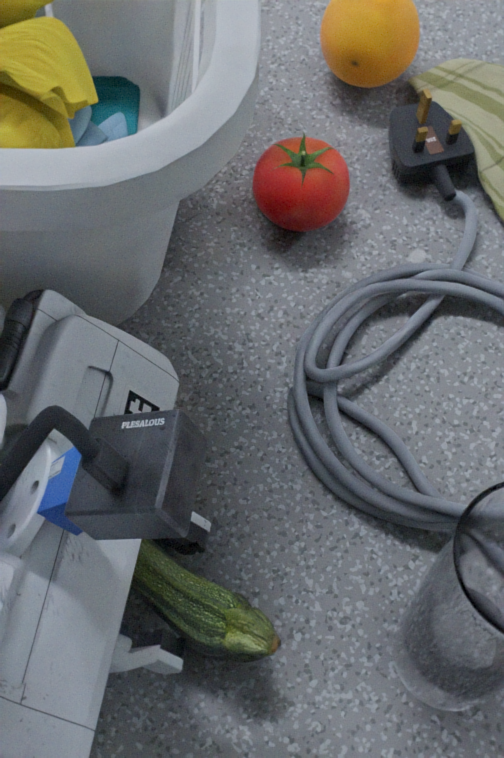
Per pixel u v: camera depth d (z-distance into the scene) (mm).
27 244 411
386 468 502
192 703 444
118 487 333
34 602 373
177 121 349
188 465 343
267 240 570
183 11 545
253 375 526
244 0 379
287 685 449
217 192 586
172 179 350
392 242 571
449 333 542
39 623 372
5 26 541
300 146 546
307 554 479
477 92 614
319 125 614
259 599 468
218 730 439
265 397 520
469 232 561
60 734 362
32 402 398
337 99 625
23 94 498
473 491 497
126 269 463
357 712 444
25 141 474
